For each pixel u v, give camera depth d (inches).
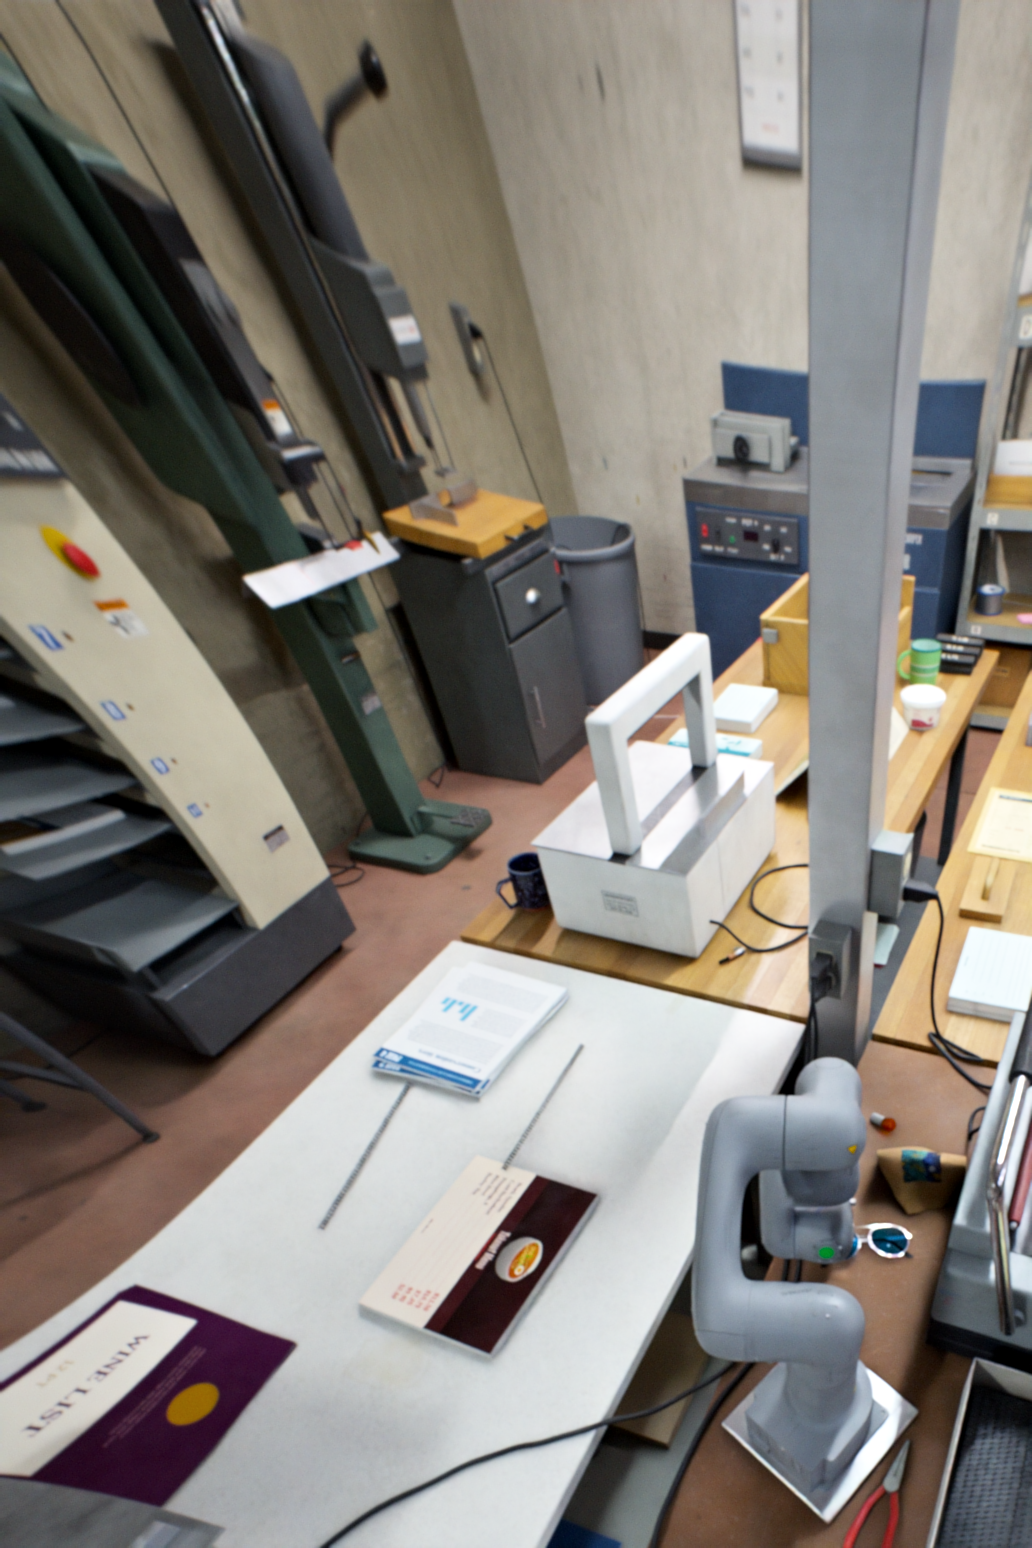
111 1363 42.50
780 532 145.34
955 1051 56.02
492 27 151.05
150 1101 102.79
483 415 153.19
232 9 116.58
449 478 147.46
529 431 162.93
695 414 160.36
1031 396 144.25
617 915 62.11
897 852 45.64
